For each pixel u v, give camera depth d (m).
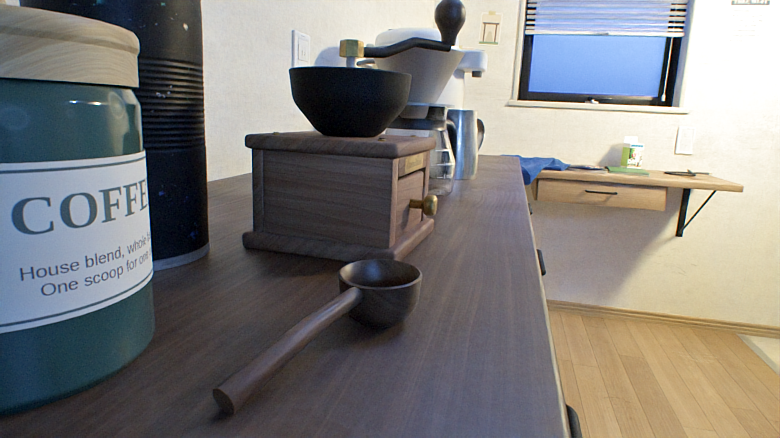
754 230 2.138
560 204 2.312
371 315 0.220
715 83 2.062
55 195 0.149
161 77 0.276
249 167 0.771
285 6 0.838
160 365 0.188
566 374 1.820
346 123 0.338
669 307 2.288
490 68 2.264
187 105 0.295
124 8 0.257
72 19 0.146
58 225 0.151
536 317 0.251
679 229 2.206
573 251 2.341
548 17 2.196
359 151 0.310
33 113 0.141
